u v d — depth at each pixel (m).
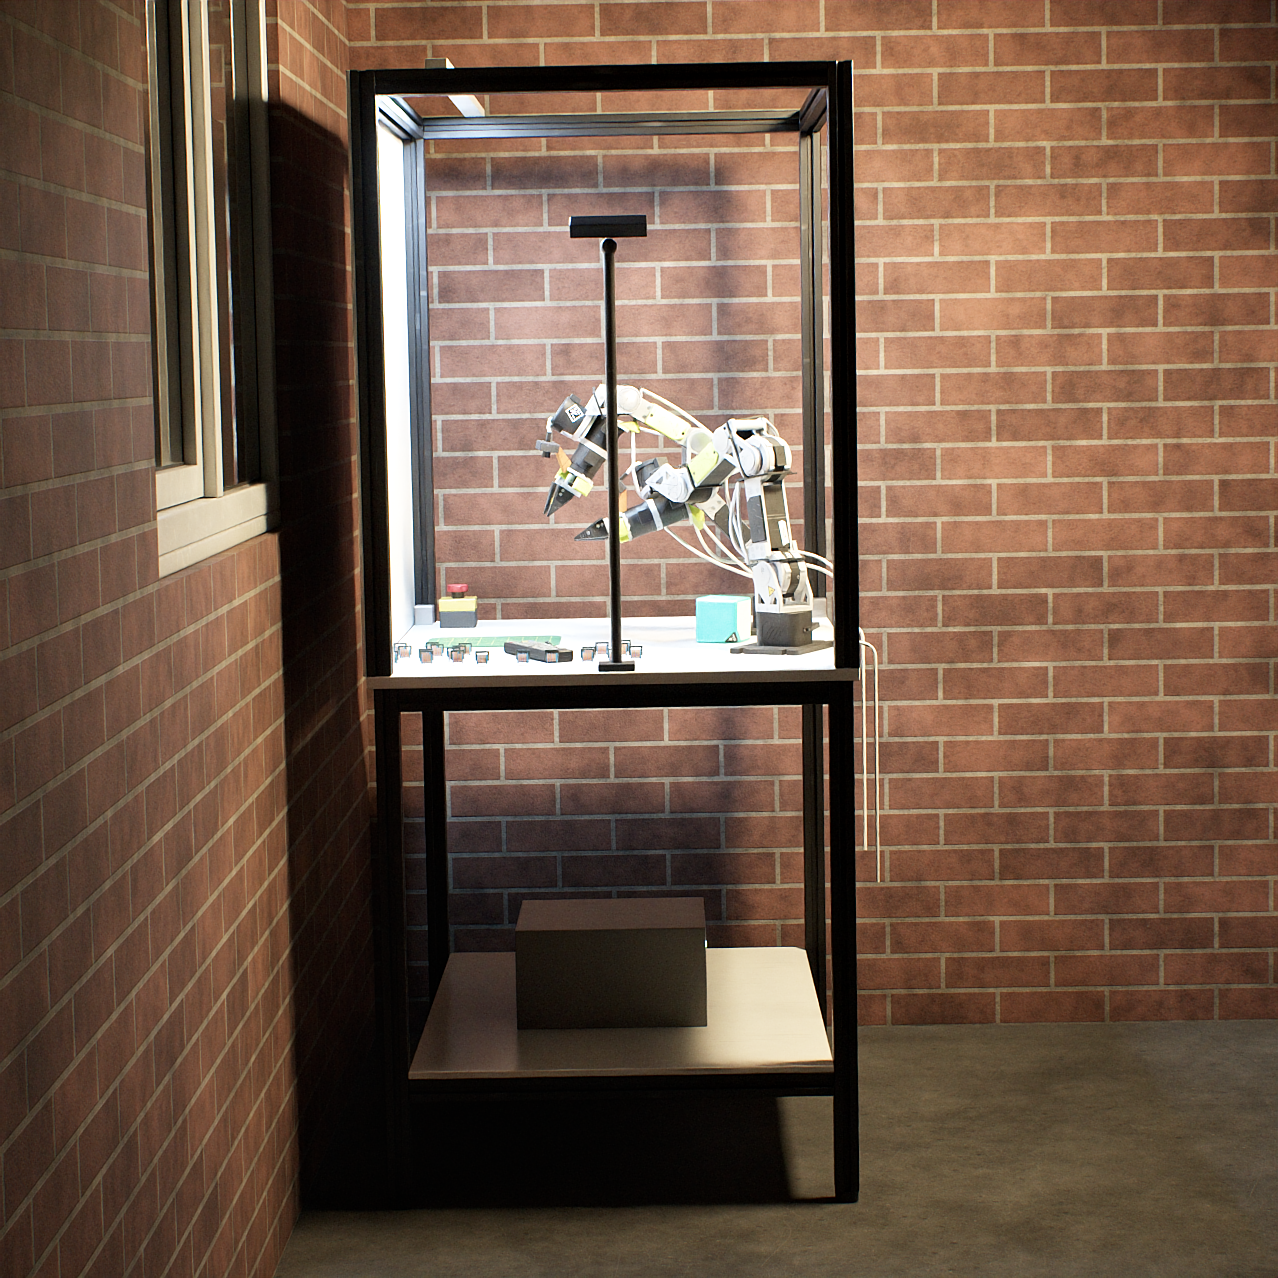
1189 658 6.011
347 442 5.755
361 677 5.938
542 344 5.963
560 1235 4.687
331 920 5.346
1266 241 5.928
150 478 3.557
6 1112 2.737
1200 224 5.926
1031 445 5.972
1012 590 6.001
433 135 5.602
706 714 6.032
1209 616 6.002
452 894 6.074
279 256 4.859
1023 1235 4.641
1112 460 5.974
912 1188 4.912
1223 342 5.948
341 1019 5.478
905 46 5.898
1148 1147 5.137
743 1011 5.218
